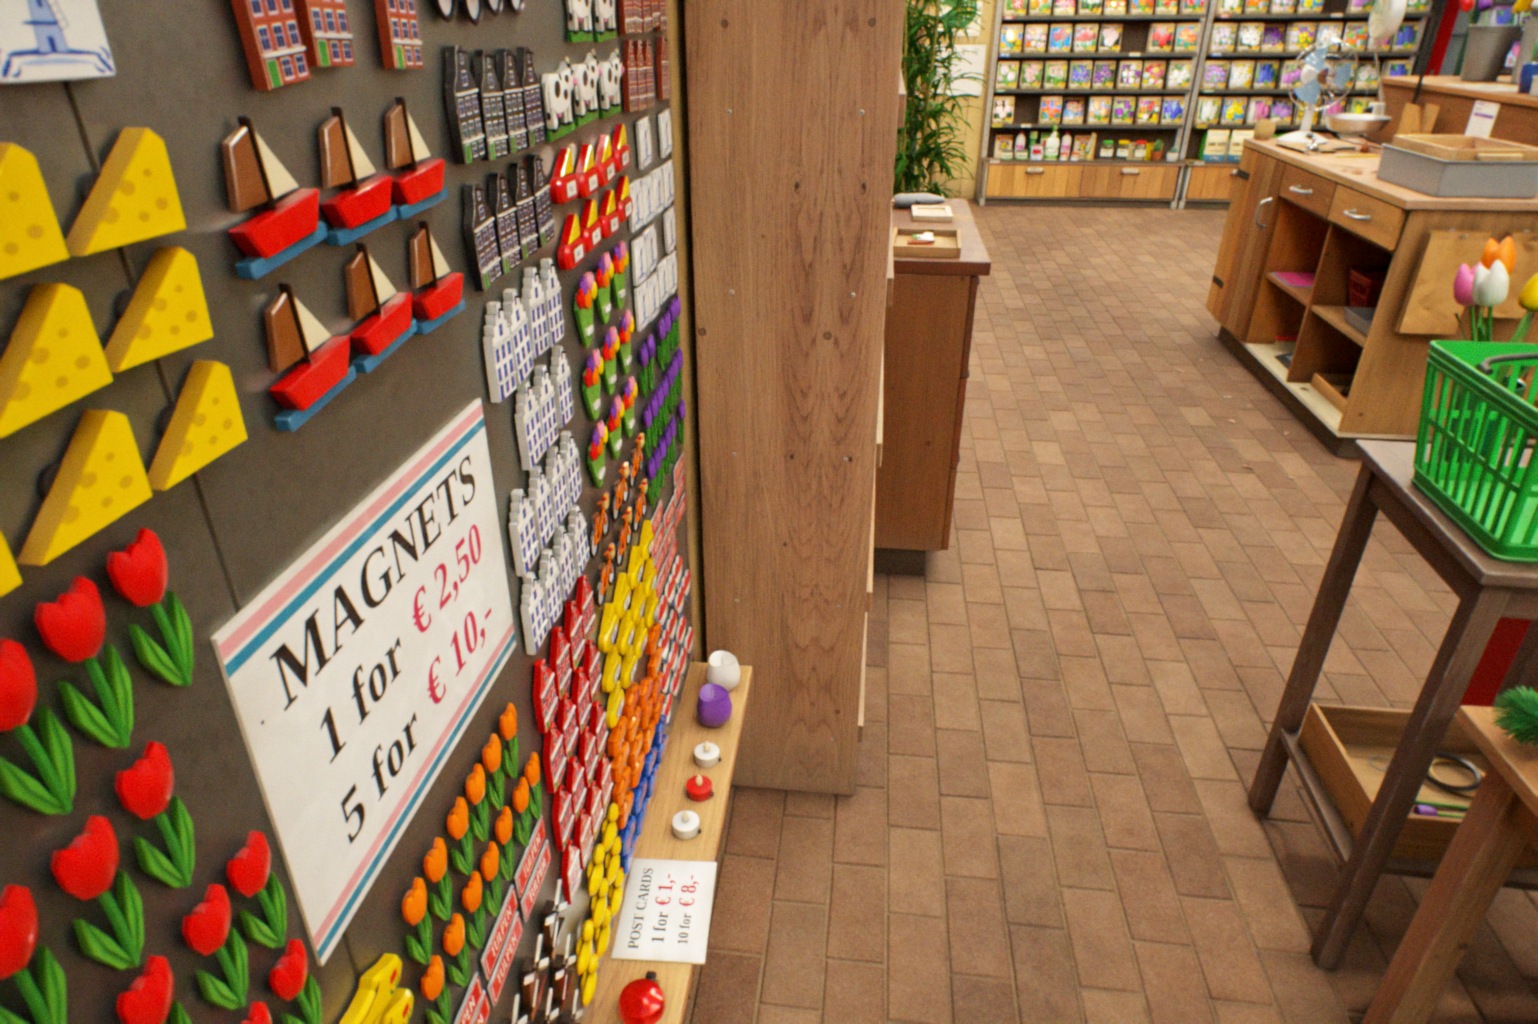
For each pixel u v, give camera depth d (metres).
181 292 0.358
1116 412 3.794
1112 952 1.639
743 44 1.314
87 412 0.329
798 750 1.927
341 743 0.508
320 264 0.468
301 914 0.483
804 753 1.929
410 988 0.614
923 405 2.463
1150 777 2.009
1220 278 4.462
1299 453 3.439
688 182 1.453
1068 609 2.567
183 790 0.392
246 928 0.434
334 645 0.495
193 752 0.397
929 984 1.589
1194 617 2.528
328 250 0.474
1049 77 7.281
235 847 0.428
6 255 0.285
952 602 2.601
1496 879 1.270
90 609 0.324
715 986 1.589
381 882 0.567
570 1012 0.960
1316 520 2.994
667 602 1.372
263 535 0.435
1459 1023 1.521
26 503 0.310
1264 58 7.144
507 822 0.744
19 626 0.310
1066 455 3.440
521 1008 0.837
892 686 2.284
